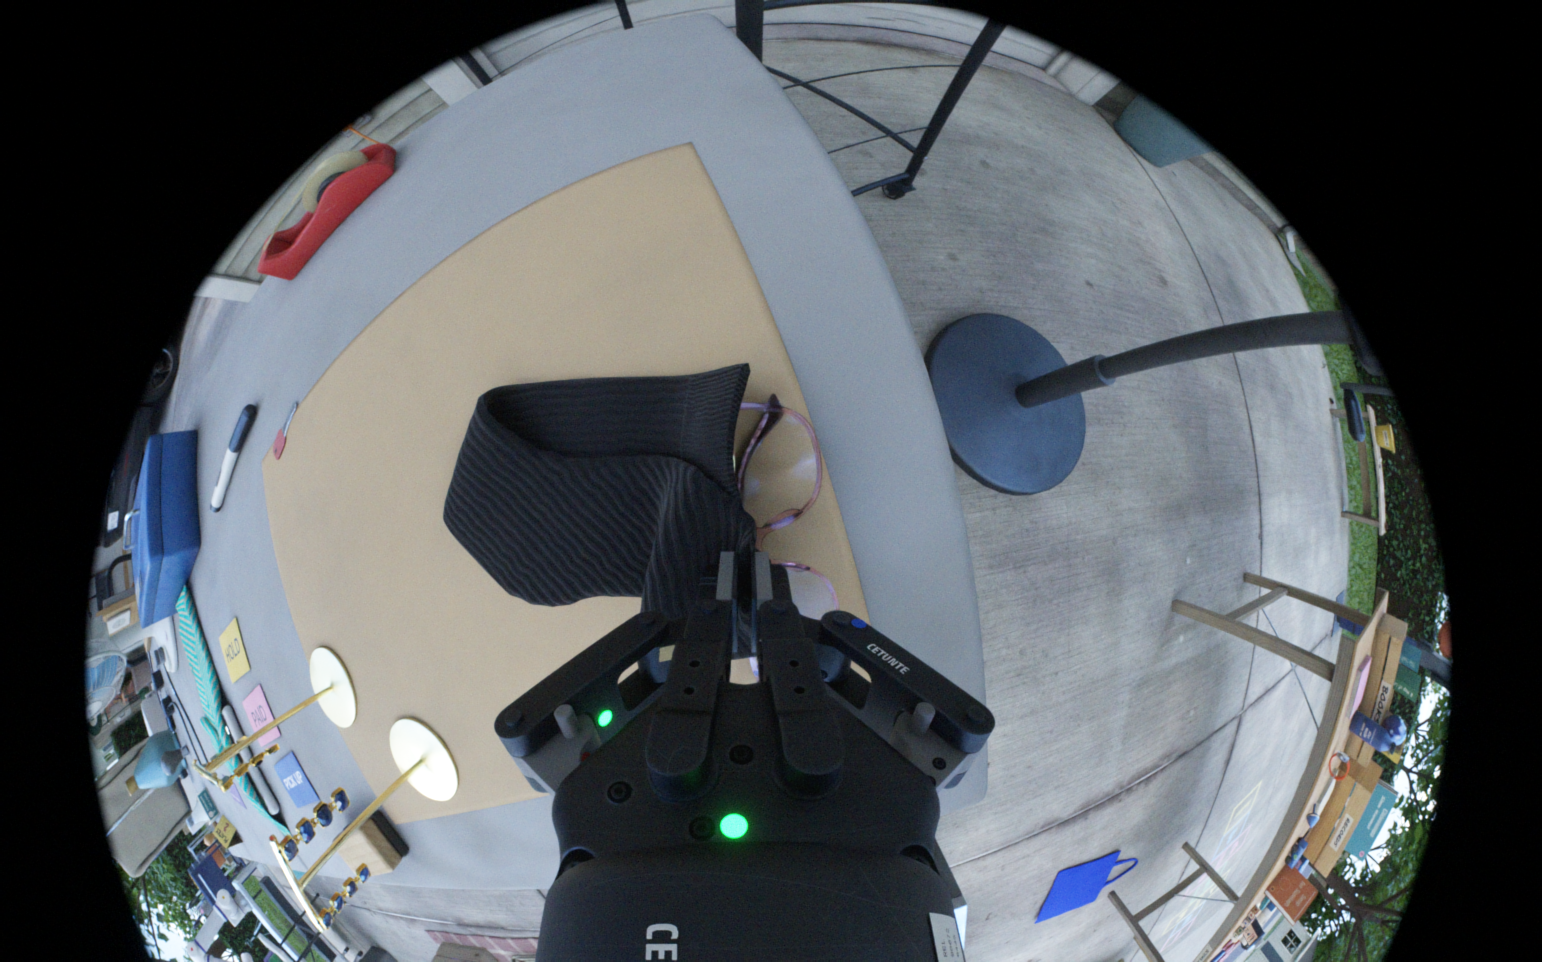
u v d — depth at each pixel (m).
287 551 0.168
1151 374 0.695
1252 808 1.459
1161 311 0.593
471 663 0.206
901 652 0.113
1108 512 0.864
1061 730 1.093
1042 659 1.009
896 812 0.077
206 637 0.180
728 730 0.092
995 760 1.117
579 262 0.132
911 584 0.198
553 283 0.135
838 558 0.192
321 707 0.215
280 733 0.225
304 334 0.104
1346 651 0.264
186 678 0.196
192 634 0.173
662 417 0.162
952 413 0.749
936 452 0.175
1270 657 1.042
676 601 0.165
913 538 0.190
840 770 0.079
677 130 0.095
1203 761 1.212
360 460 0.157
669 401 0.159
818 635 0.125
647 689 0.126
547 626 0.200
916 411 0.168
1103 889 1.448
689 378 0.151
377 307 0.117
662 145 0.100
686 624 0.119
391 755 0.229
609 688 0.107
